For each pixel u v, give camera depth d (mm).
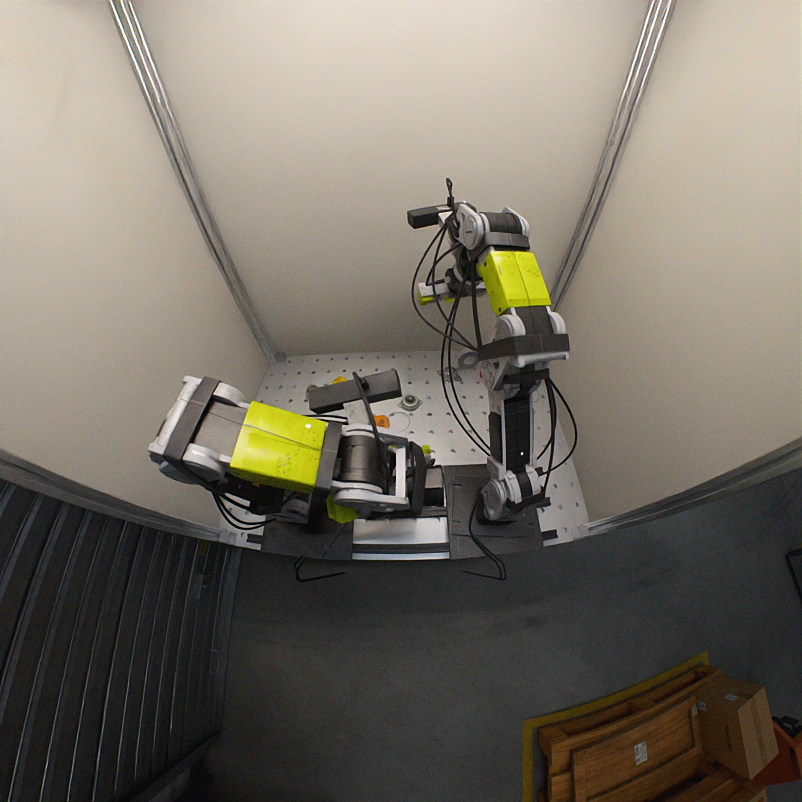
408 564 1154
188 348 414
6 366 103
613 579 1018
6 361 103
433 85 239
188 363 417
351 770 543
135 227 240
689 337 248
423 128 302
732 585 815
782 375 124
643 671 692
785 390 122
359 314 667
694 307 231
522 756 555
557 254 500
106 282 216
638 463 359
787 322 113
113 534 496
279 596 1031
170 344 365
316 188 385
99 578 408
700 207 178
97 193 161
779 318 120
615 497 411
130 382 282
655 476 317
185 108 204
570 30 137
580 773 396
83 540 391
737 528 1019
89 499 188
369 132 305
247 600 999
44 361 145
